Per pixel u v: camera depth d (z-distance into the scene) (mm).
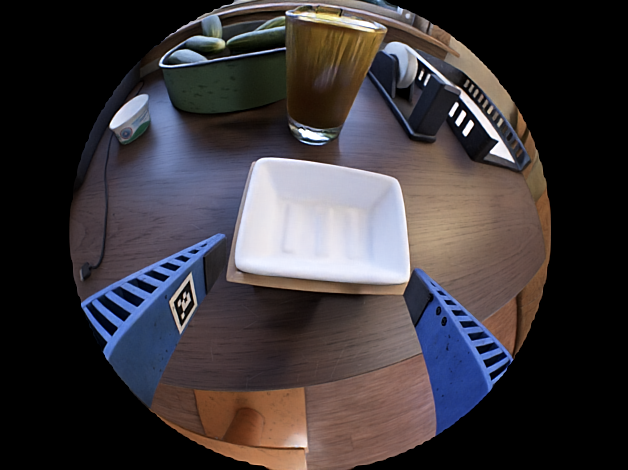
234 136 238
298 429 640
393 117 292
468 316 72
